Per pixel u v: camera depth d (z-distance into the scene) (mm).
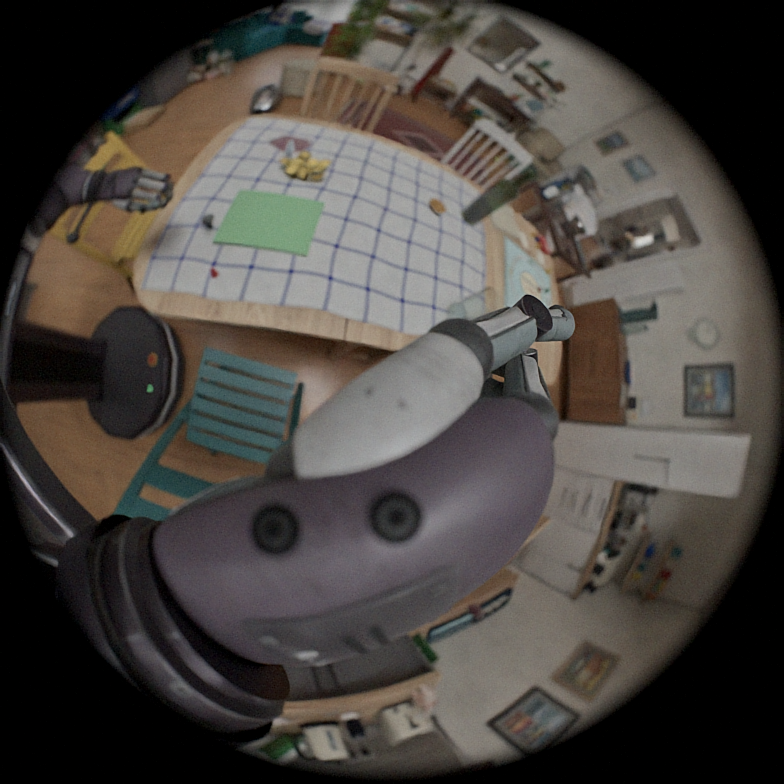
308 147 428
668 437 854
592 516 1303
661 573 599
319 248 460
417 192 571
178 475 401
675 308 1019
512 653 731
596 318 1644
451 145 1666
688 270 782
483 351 58
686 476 635
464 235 638
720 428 545
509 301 709
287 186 418
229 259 378
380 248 520
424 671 464
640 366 1443
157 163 577
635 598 695
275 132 379
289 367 1112
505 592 1166
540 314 73
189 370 891
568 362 2274
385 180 527
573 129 1305
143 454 744
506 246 727
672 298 1034
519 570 1749
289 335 1111
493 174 1923
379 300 518
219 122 724
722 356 555
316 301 460
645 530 925
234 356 627
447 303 597
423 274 568
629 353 1526
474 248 653
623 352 1490
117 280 630
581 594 1110
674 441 799
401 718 247
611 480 1244
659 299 1181
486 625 1077
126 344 558
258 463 1033
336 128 457
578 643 587
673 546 634
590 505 1356
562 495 1644
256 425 654
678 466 722
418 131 1492
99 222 441
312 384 1160
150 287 299
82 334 519
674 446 791
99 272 541
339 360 1218
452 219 622
